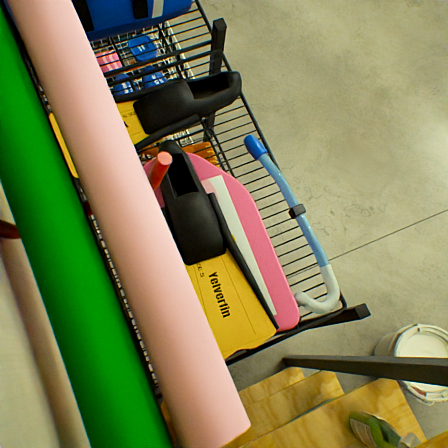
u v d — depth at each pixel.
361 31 2.608
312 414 1.057
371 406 1.075
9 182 0.422
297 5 2.614
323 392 1.518
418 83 2.550
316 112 2.445
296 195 2.305
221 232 0.846
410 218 2.329
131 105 0.981
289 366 2.075
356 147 2.410
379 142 2.431
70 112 0.443
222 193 0.890
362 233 2.283
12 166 0.422
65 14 0.474
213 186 0.893
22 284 0.463
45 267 0.403
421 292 2.229
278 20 2.577
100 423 0.373
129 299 0.411
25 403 0.351
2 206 0.510
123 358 0.390
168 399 0.391
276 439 1.036
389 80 2.539
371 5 2.660
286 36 2.554
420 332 1.930
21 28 0.473
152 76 1.395
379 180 2.371
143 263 0.406
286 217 2.268
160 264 0.408
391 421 1.071
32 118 0.441
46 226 0.407
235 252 0.838
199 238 0.819
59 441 0.393
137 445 0.367
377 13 2.649
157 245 0.416
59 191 0.423
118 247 0.415
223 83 1.023
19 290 0.445
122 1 0.927
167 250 0.419
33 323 0.447
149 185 0.448
